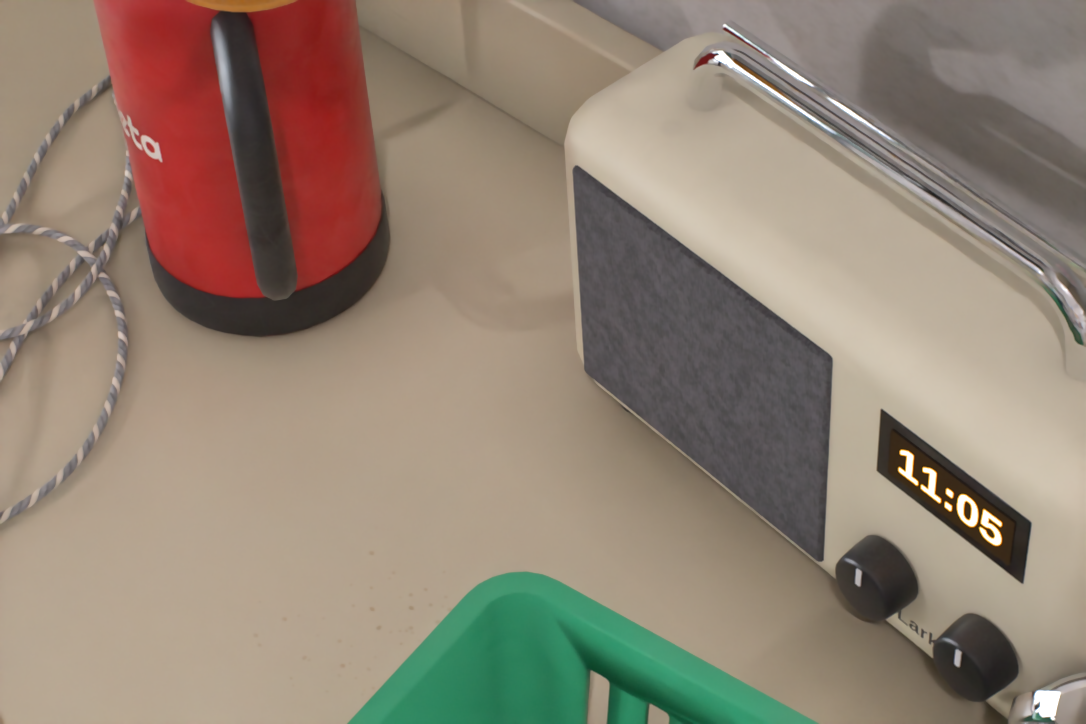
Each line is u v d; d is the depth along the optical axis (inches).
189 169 38.91
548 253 42.60
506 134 44.67
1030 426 31.52
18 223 43.75
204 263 40.43
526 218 43.20
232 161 38.64
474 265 42.50
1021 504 31.61
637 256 35.91
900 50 38.33
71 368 41.34
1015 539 32.09
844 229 33.94
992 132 37.91
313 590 37.99
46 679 37.11
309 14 37.40
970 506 32.49
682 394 37.01
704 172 34.86
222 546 38.65
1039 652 33.26
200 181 39.04
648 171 35.17
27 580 38.39
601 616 33.21
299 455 39.83
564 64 42.79
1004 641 33.45
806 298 33.48
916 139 39.27
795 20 39.70
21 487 39.66
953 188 32.42
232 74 35.94
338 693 36.69
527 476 39.31
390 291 42.18
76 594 38.16
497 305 41.84
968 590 33.69
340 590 37.97
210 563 38.44
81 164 44.69
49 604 38.05
